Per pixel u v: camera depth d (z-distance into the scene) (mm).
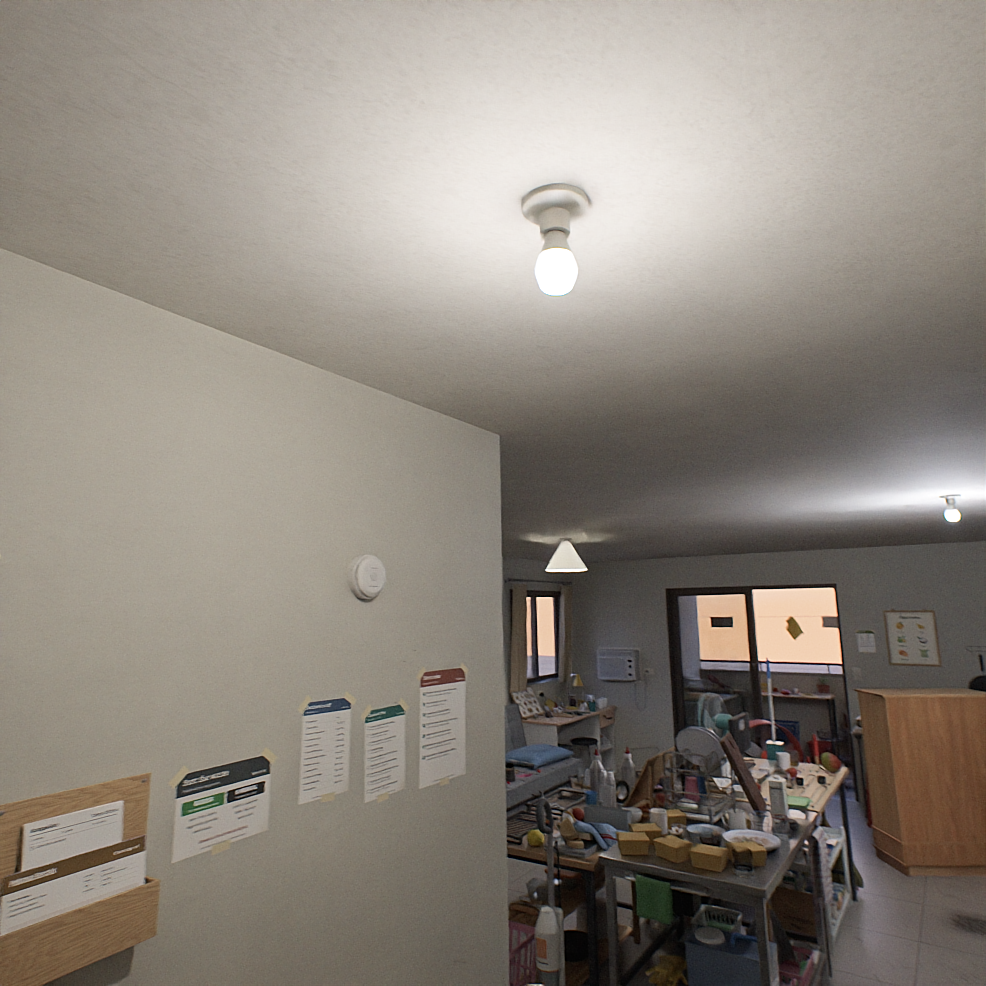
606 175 968
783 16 721
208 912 1322
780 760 4635
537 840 3302
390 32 729
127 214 1048
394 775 1773
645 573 8326
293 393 1621
